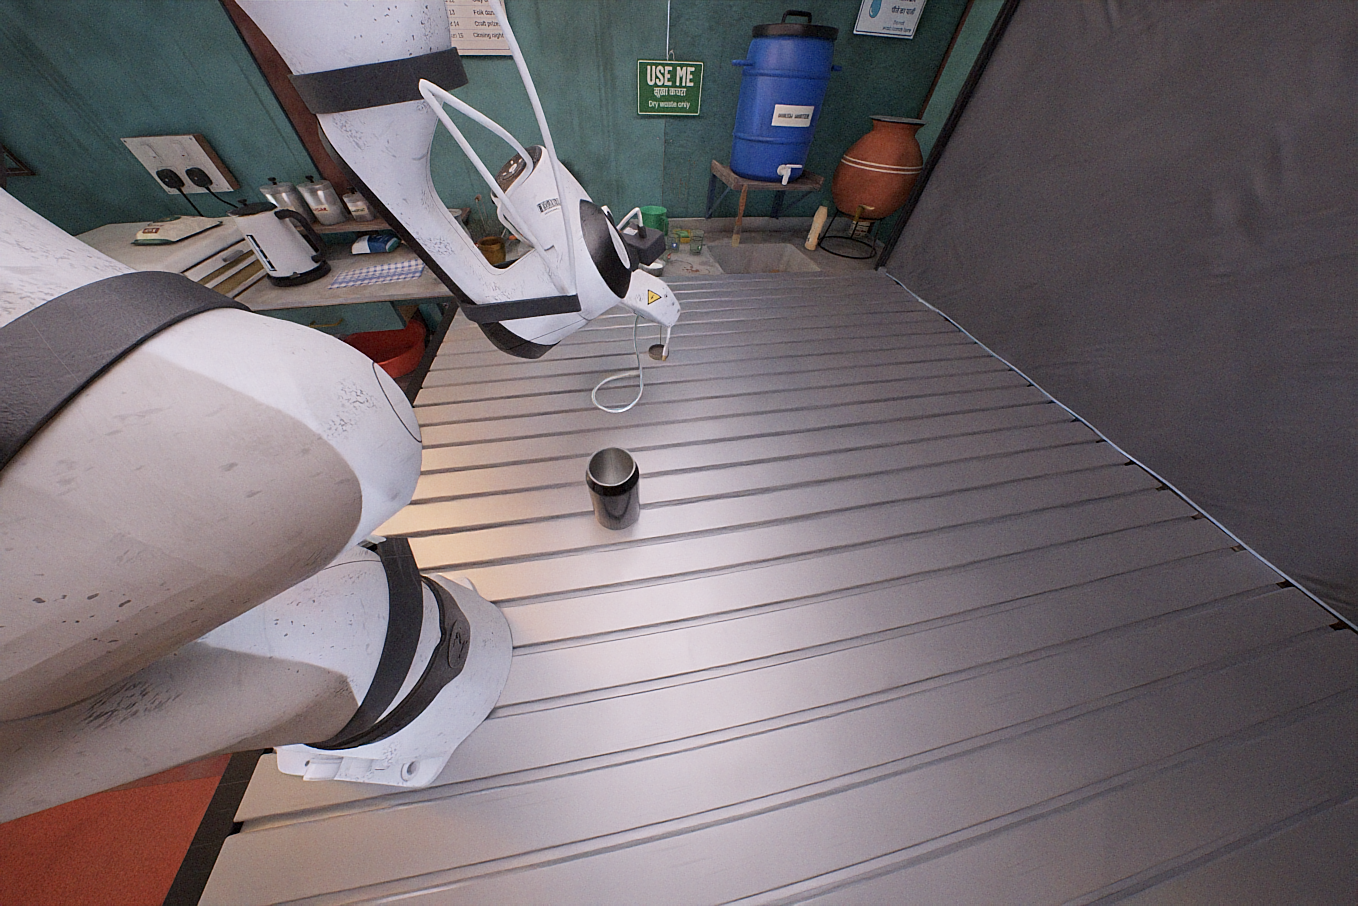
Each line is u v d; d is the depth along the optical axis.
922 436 0.590
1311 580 0.408
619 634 0.387
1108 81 0.540
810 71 0.935
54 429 0.076
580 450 0.553
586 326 0.800
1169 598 0.408
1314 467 0.402
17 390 0.072
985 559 0.443
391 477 0.134
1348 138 0.359
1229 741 0.323
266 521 0.103
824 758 0.309
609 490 0.382
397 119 0.212
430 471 0.522
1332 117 0.367
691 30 1.054
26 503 0.074
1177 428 0.509
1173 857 0.265
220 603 0.105
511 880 0.255
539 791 0.290
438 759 0.294
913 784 0.296
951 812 0.284
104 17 0.842
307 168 1.154
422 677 0.236
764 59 0.945
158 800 0.782
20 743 0.094
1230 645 0.372
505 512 0.475
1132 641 0.375
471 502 0.484
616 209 1.425
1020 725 0.333
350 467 0.117
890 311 0.894
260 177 1.148
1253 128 0.417
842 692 0.344
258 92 0.998
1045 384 0.678
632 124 1.217
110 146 1.021
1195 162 0.465
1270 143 0.407
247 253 1.126
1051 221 0.640
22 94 0.909
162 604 0.093
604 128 1.213
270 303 0.997
